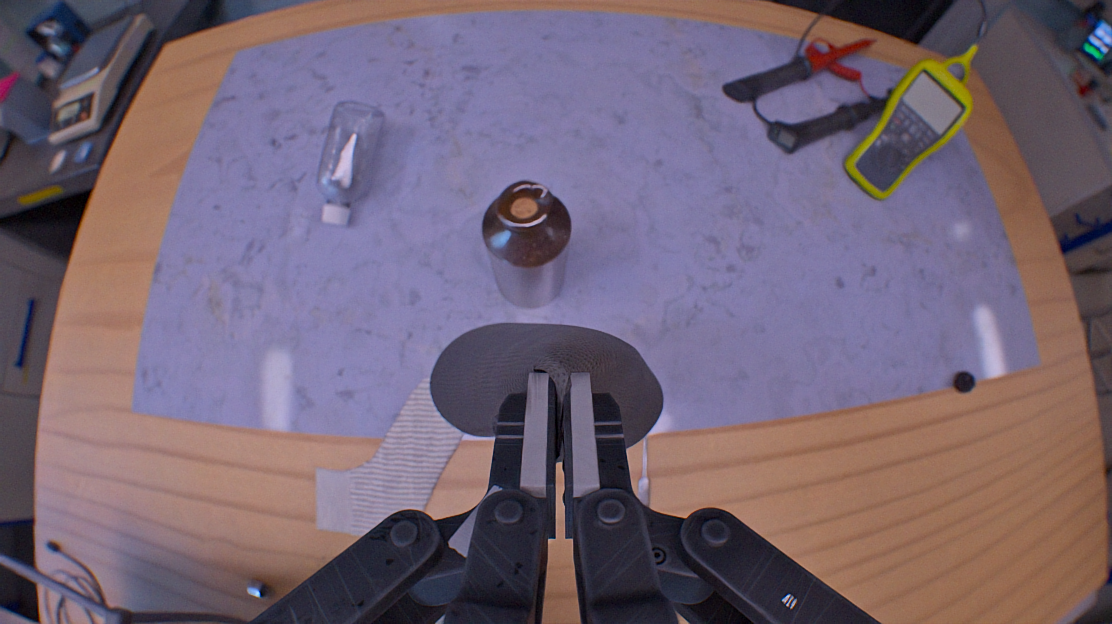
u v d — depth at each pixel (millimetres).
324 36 536
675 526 71
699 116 511
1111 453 1194
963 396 419
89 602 102
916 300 453
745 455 391
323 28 546
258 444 364
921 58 634
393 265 428
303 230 435
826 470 388
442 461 372
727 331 426
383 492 359
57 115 472
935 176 524
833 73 570
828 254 462
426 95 499
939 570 348
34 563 797
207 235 427
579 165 476
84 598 102
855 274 457
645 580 58
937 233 489
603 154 482
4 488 607
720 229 461
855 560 357
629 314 426
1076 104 652
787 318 434
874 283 455
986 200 524
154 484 334
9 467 644
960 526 365
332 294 415
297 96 496
